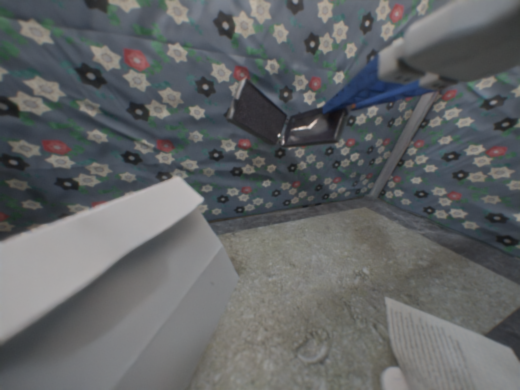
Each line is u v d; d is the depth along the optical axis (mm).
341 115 199
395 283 241
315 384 145
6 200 236
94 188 260
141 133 237
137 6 170
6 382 63
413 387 136
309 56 251
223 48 214
